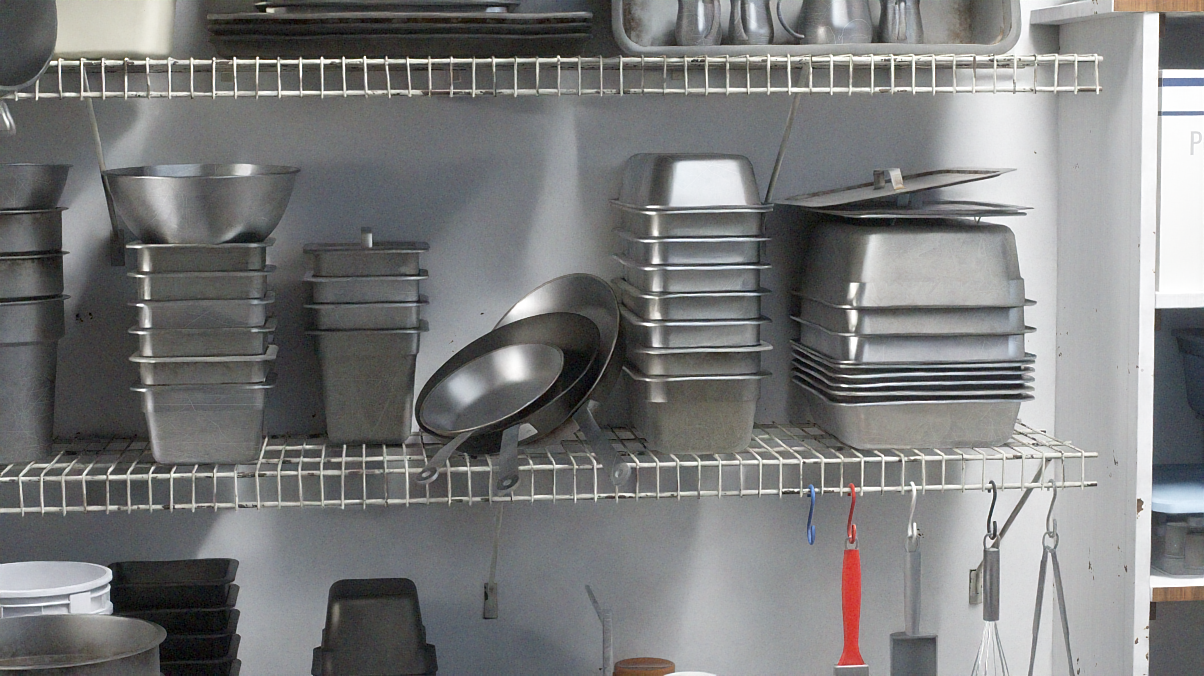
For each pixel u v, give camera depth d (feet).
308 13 8.725
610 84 10.031
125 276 9.886
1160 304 9.214
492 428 9.093
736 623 10.327
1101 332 9.698
